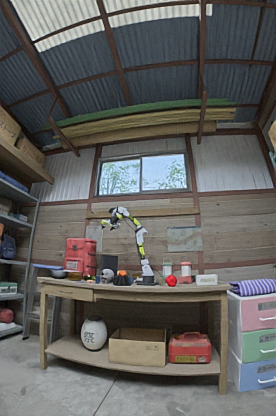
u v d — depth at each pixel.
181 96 1.976
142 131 1.978
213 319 1.355
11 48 1.272
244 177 1.962
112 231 1.905
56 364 1.106
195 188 1.915
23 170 2.019
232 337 1.078
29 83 1.706
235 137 2.169
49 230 2.046
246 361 0.833
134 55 1.512
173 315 1.499
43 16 1.054
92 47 1.418
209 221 1.764
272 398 0.618
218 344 1.319
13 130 1.648
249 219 1.693
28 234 2.082
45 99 1.949
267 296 0.979
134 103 2.084
